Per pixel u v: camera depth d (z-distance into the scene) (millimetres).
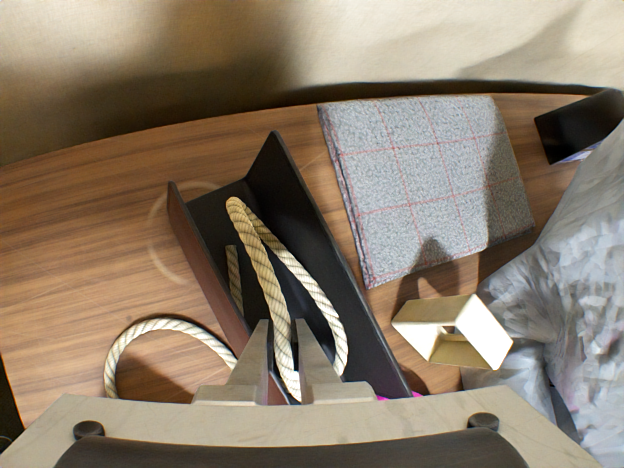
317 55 387
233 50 337
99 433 61
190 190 302
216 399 89
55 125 349
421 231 346
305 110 343
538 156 434
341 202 339
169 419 72
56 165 271
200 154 309
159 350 276
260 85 421
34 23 205
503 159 395
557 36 428
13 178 258
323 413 77
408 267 336
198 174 306
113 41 265
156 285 283
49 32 222
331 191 338
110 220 279
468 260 371
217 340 284
